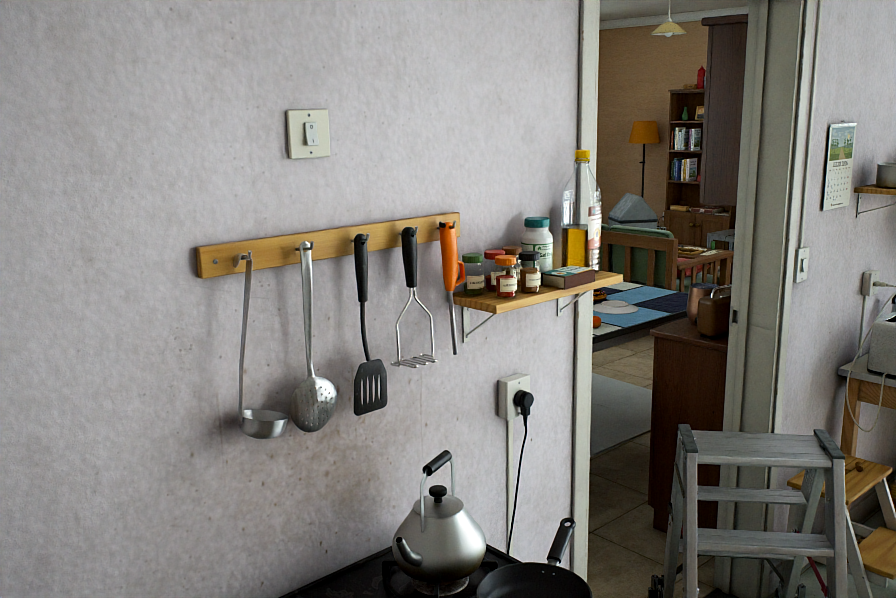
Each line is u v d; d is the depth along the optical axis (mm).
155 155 1247
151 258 1269
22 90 1113
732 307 2811
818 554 2287
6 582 1202
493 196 1744
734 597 2993
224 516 1430
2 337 1145
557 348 1967
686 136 8804
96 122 1183
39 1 1110
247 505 1458
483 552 1519
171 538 1368
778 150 2603
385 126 1526
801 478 2899
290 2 1356
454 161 1654
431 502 1528
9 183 1121
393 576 1581
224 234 1344
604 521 3549
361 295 1493
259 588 1503
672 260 5726
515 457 1925
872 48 2861
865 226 3068
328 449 1558
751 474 2868
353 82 1465
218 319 1361
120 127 1206
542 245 1750
